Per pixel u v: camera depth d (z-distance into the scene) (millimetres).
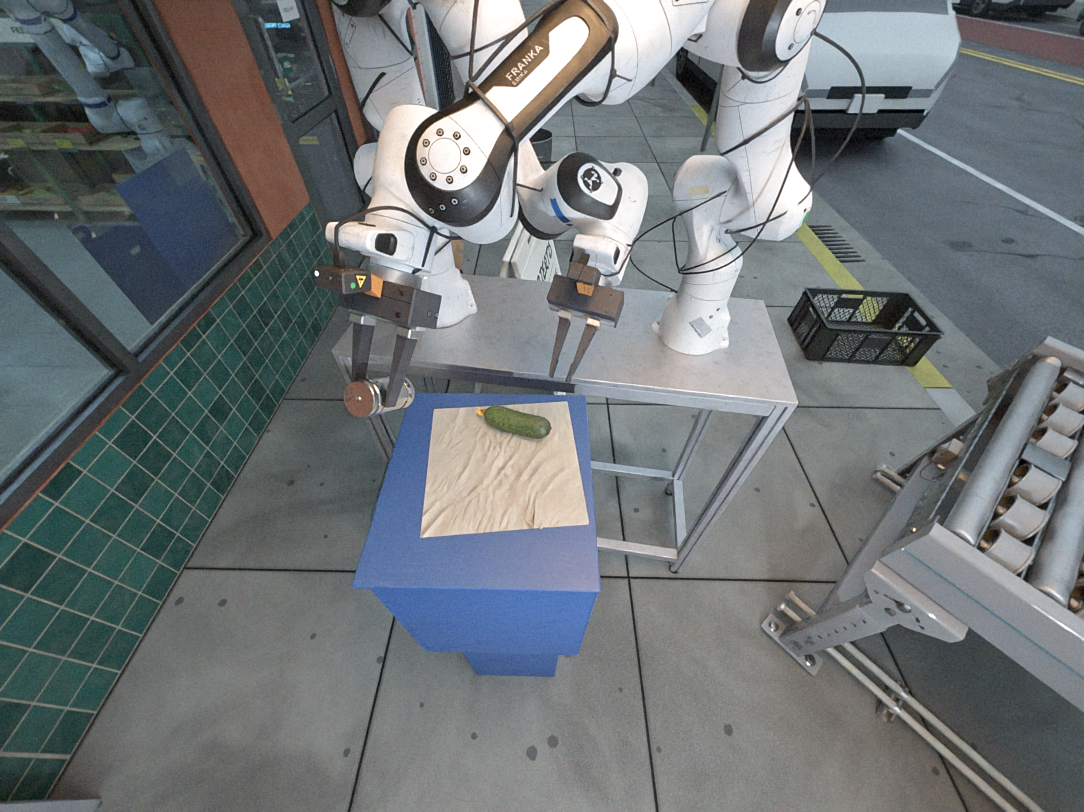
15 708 1142
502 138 396
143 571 1497
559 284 677
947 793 1220
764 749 1285
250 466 1980
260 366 2092
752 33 463
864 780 1238
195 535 1717
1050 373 1241
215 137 1803
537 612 763
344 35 648
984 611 907
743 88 595
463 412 886
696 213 805
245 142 1968
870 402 2244
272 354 2182
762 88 585
